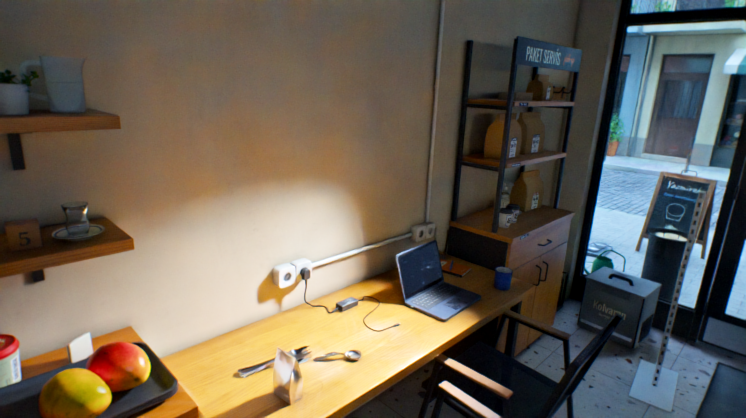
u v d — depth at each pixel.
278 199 1.720
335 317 1.822
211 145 1.480
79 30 1.156
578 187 3.452
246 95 1.530
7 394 1.065
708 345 3.107
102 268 1.323
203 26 1.377
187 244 1.496
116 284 1.361
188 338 1.575
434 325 1.794
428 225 2.397
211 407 1.296
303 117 1.719
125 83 1.259
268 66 1.565
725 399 2.552
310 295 1.951
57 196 1.202
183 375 1.429
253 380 1.420
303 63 1.665
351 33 1.796
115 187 1.300
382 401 2.430
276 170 1.684
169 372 1.150
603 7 3.125
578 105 3.352
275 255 1.768
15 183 1.131
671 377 2.732
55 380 0.966
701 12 2.825
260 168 1.633
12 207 1.137
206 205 1.514
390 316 1.849
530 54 2.263
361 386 1.414
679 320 3.199
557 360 2.868
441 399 1.597
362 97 1.914
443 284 2.132
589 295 3.195
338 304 1.877
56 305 1.257
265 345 1.610
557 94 3.241
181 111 1.387
